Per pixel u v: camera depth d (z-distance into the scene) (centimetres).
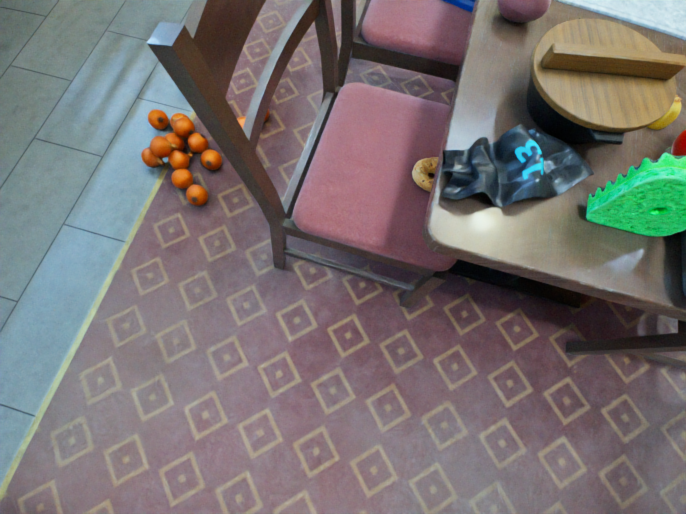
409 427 100.6
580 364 106.4
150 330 108.2
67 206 120.9
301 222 72.5
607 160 44.8
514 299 112.4
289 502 94.6
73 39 144.3
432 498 95.2
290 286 113.0
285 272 114.4
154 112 124.5
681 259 40.7
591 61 39.2
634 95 39.6
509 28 51.6
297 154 128.3
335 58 78.5
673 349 75.3
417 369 105.5
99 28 146.3
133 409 101.3
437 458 98.2
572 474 97.3
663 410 102.7
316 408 101.9
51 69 139.4
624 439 100.2
